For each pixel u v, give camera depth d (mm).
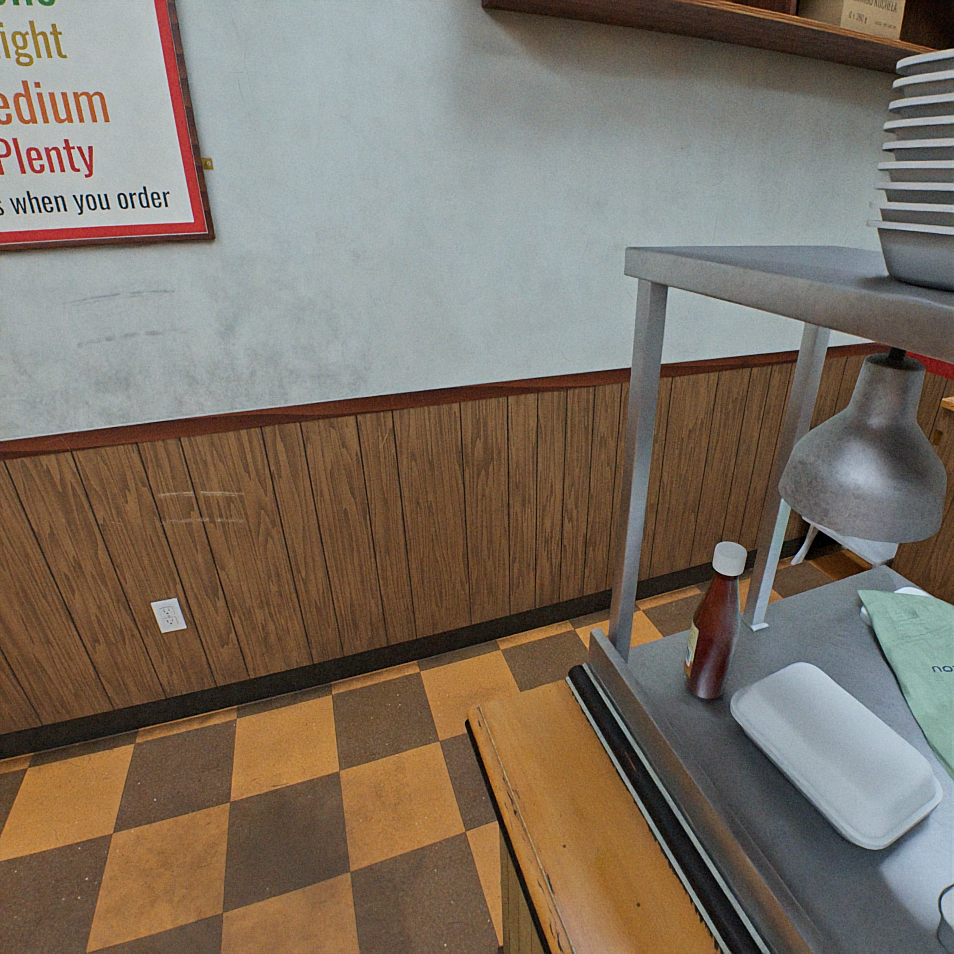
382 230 1418
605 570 2194
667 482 2129
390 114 1319
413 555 1840
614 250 1673
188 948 1181
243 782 1568
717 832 569
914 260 357
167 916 1238
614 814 654
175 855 1370
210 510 1536
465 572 1946
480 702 1853
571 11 1311
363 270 1439
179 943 1189
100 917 1223
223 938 1205
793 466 553
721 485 2247
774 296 411
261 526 1610
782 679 711
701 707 763
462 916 1269
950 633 852
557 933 541
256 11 1143
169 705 1725
